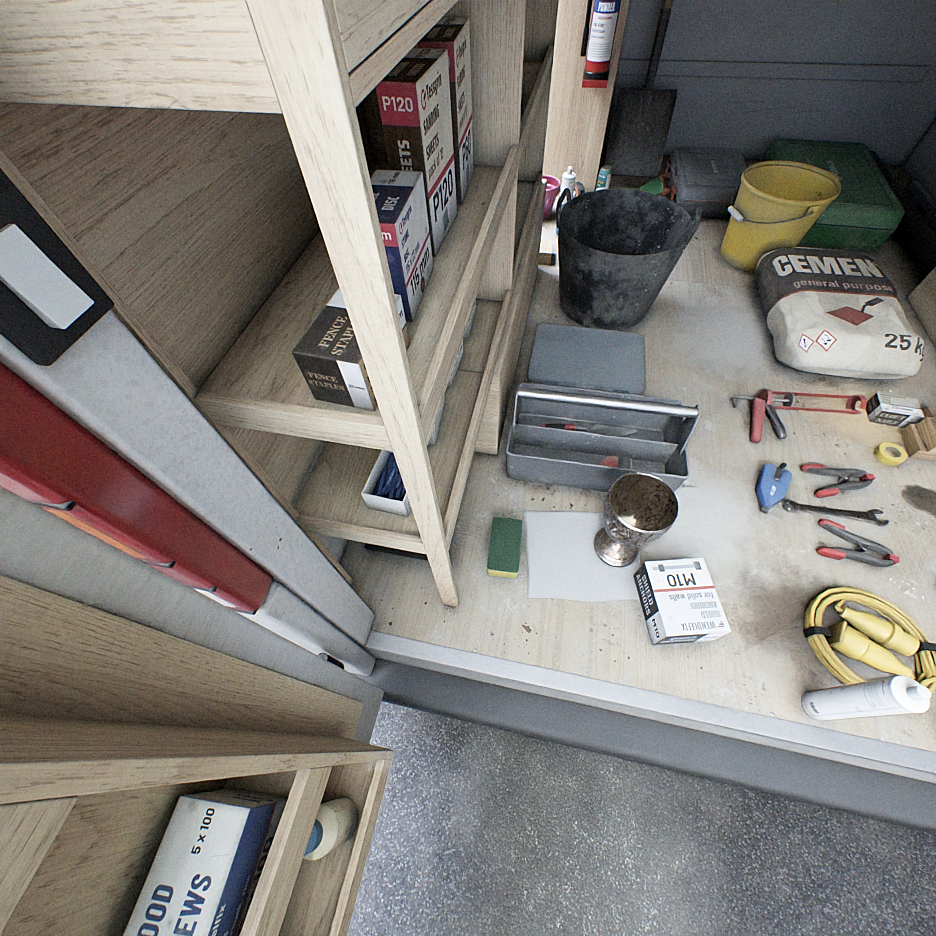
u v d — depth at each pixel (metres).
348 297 0.299
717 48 1.809
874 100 1.842
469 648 0.887
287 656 0.513
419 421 0.414
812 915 1.079
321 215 0.253
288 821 0.363
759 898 1.097
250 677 0.433
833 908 1.085
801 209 1.360
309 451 0.770
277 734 0.477
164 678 0.323
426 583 0.966
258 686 0.450
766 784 0.877
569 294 1.378
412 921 1.094
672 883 1.117
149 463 0.327
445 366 0.483
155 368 0.319
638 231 1.433
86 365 0.271
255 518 0.465
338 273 0.284
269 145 0.555
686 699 0.823
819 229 1.597
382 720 1.344
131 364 0.301
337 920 0.556
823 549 0.960
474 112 0.739
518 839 1.176
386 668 1.018
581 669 0.859
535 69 1.106
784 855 1.142
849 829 1.168
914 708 0.615
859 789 0.866
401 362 0.341
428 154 0.541
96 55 0.208
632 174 2.029
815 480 1.083
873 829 1.166
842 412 1.175
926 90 1.787
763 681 0.837
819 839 1.158
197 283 0.478
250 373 0.511
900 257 1.601
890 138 1.931
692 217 1.241
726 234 1.587
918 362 1.160
